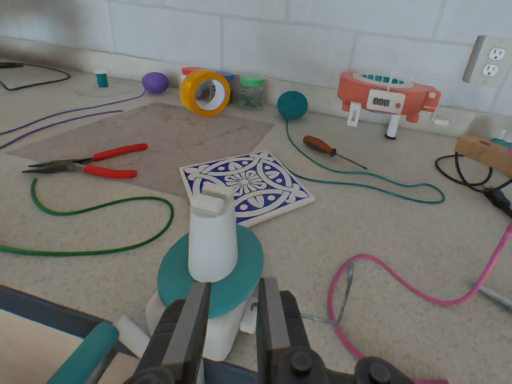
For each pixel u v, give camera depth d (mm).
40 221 257
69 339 261
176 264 184
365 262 257
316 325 196
